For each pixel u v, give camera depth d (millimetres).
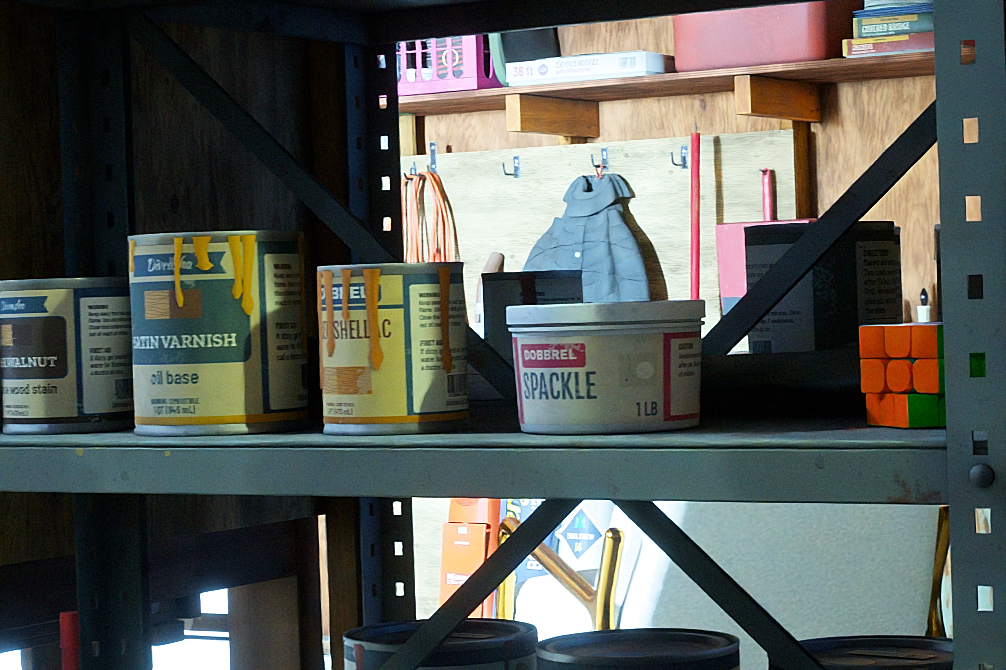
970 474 1207
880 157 1642
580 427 1374
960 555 1213
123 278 1615
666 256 6071
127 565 1982
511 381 1796
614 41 6141
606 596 4093
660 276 6081
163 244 1511
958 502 1213
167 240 1510
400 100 6101
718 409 1604
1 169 1970
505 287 2100
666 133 6184
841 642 2028
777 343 1774
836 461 1250
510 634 2181
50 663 2657
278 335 1523
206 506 2185
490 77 6023
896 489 1233
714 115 6114
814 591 4129
